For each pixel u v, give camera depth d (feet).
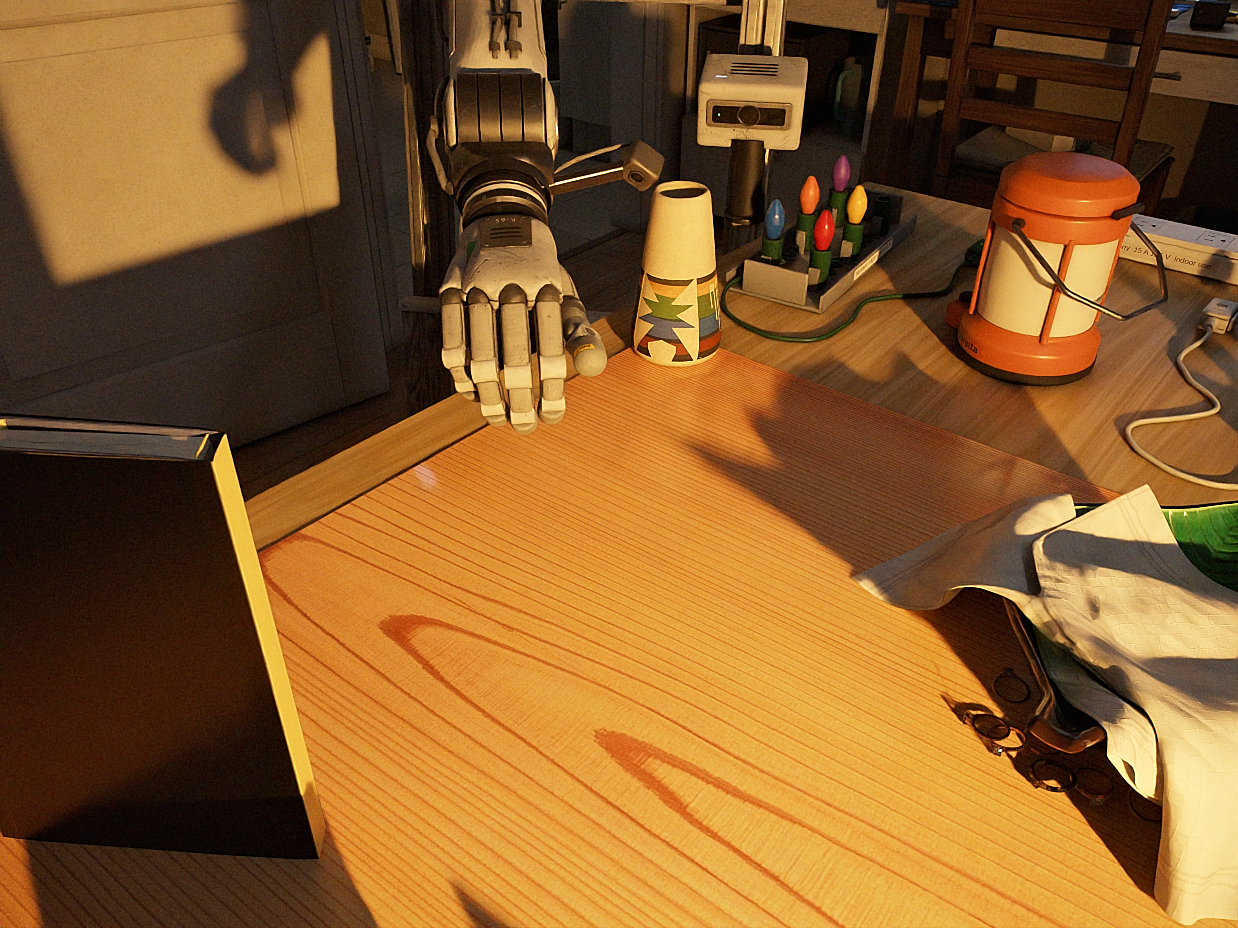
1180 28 6.707
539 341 2.030
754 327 3.202
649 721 1.858
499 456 2.585
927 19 7.669
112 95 5.581
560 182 2.349
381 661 1.985
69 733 1.489
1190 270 3.505
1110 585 1.787
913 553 2.246
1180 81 6.699
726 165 9.899
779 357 3.036
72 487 1.220
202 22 5.738
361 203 6.831
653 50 9.447
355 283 7.067
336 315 7.079
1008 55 6.805
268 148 6.266
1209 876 1.517
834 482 2.488
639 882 1.588
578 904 1.558
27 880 1.598
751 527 2.338
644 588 2.162
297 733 1.513
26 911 1.555
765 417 2.741
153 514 1.234
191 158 5.994
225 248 6.362
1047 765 1.777
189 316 6.400
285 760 1.486
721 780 1.749
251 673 1.384
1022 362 2.850
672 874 1.600
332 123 6.457
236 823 1.579
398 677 1.949
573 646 2.018
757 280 3.345
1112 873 1.605
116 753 1.506
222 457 1.219
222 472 1.217
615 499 2.430
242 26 5.876
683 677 1.948
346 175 6.672
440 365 4.527
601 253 9.970
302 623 2.075
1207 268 3.467
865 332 3.172
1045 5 6.498
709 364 2.990
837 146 9.111
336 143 6.532
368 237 7.704
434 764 1.778
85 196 5.711
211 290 6.420
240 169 6.210
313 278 6.881
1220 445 2.632
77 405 6.179
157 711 1.442
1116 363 3.000
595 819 1.684
